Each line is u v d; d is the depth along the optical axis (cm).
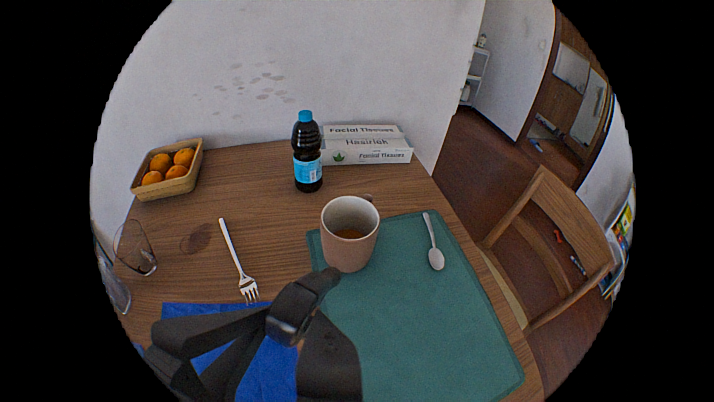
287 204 45.1
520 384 22.7
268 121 57.4
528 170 200.4
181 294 28.8
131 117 40.5
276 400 21.2
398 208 47.3
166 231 36.3
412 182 53.6
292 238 39.6
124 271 27.6
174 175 40.8
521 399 20.4
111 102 31.9
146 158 43.7
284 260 36.4
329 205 33.5
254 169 51.5
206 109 49.4
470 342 28.9
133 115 40.6
